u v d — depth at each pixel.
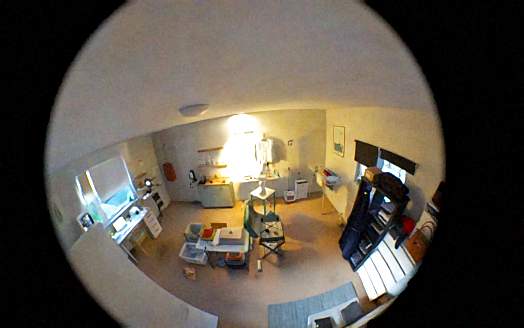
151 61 0.201
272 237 1.779
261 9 0.110
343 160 2.415
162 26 0.102
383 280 0.451
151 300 0.332
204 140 3.394
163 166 3.610
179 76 0.361
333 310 0.624
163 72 0.287
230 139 3.342
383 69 0.186
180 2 0.062
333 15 0.081
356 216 1.314
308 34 0.174
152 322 0.203
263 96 1.073
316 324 0.523
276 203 3.538
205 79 0.464
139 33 0.088
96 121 0.349
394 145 0.935
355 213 1.332
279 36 0.201
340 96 0.924
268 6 0.100
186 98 0.704
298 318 0.774
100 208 1.479
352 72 0.333
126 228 1.757
